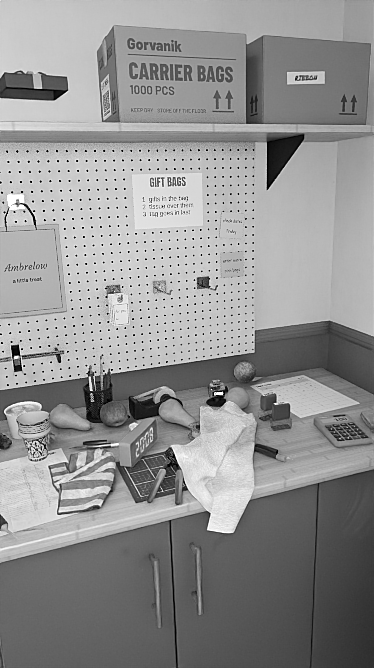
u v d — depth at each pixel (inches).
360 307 65.27
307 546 48.64
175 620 45.44
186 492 43.50
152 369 64.50
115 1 52.81
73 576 40.71
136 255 58.53
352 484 48.64
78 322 58.17
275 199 64.49
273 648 50.49
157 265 59.68
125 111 46.02
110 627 43.17
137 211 57.29
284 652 51.17
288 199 65.10
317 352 72.57
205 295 62.72
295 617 50.47
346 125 53.14
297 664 52.26
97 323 58.96
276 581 48.39
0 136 46.22
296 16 59.62
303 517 47.55
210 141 57.70
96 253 56.93
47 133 45.13
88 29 52.60
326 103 52.39
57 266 51.33
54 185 53.68
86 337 58.92
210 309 63.42
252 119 52.14
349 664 55.08
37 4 50.53
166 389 59.02
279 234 65.90
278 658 51.09
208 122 48.68
